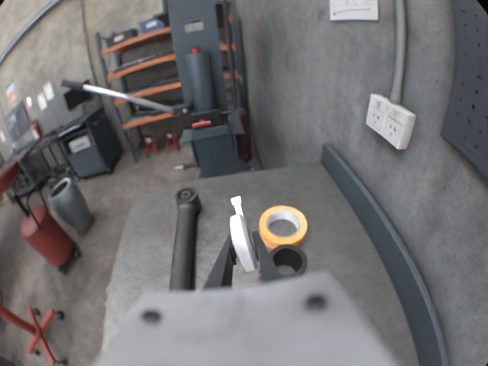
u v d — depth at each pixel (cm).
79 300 106.3
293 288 5.0
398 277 29.5
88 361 66.4
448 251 18.3
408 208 30.3
